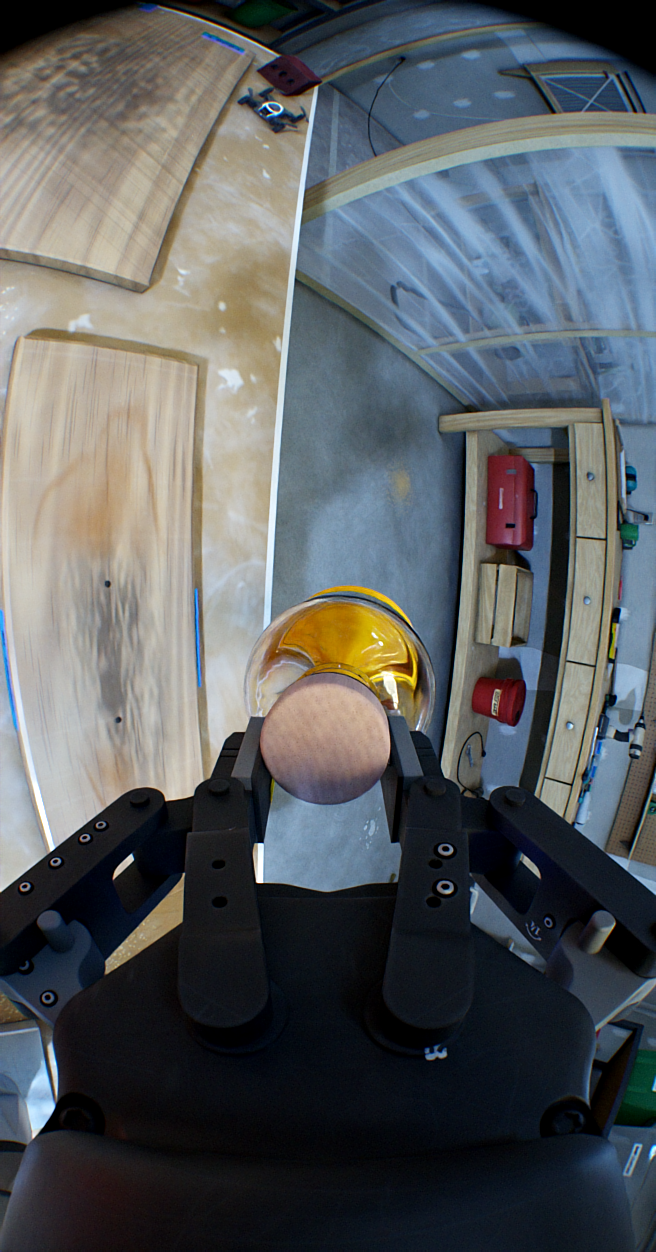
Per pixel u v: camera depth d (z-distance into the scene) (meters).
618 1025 1.534
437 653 2.357
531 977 0.053
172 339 0.283
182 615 0.334
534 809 0.091
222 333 0.314
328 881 1.983
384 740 0.114
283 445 1.325
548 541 2.323
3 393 0.205
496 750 2.714
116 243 0.200
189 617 0.339
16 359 0.192
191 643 0.345
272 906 0.072
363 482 1.653
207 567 0.364
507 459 1.985
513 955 0.059
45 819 0.273
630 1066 1.217
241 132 0.220
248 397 0.353
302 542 1.473
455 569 2.369
